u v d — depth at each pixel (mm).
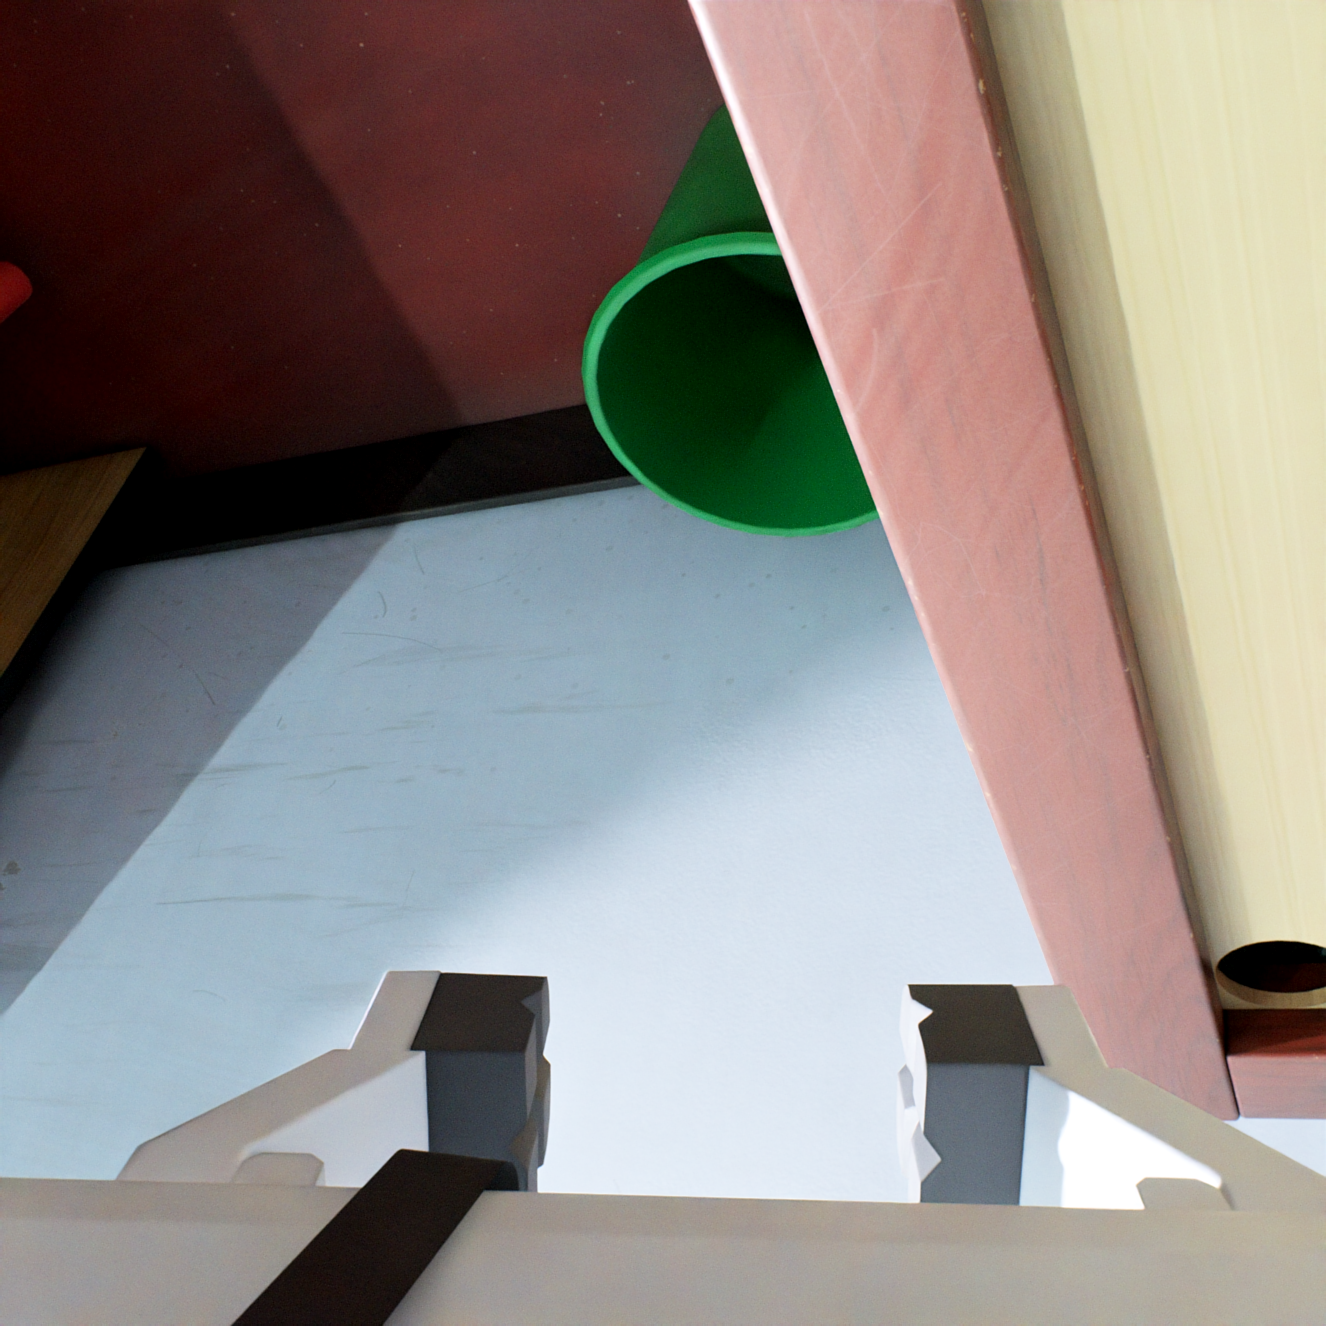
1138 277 332
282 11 991
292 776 1028
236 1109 114
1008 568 378
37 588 1208
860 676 901
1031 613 388
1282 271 324
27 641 1161
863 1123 707
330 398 1240
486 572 1106
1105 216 323
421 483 1196
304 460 1287
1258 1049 529
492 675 1024
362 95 1026
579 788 922
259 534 1233
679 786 893
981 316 325
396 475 1218
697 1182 717
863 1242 86
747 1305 81
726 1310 80
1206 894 495
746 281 1055
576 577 1064
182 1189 92
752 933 803
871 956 767
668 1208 90
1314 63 291
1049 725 419
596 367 865
